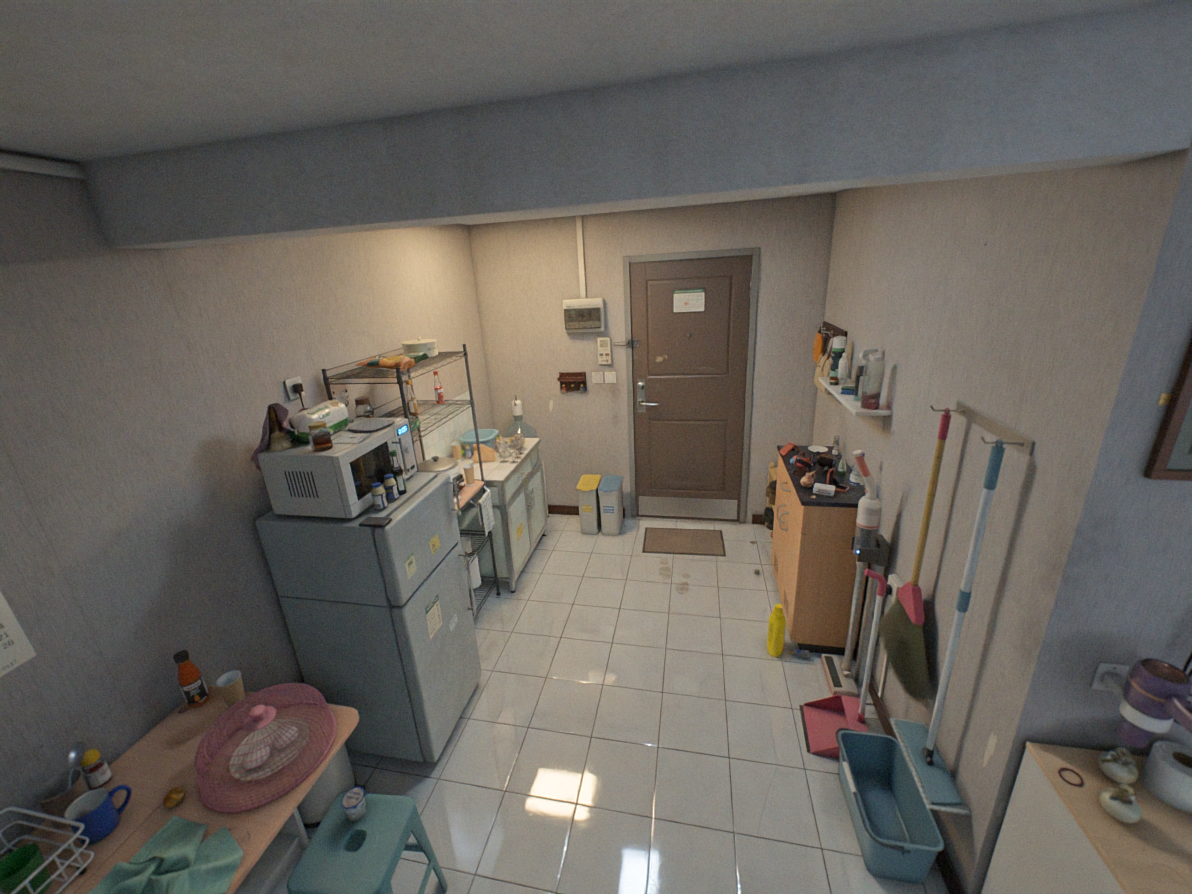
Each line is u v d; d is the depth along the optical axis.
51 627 1.310
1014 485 1.339
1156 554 1.104
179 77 0.866
